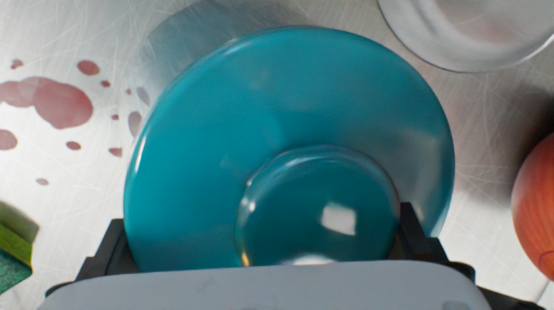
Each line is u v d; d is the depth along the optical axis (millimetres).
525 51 291
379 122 238
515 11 308
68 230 320
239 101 224
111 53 300
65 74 298
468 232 375
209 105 222
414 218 233
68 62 297
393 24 301
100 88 304
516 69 350
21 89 295
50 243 320
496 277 390
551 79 357
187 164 227
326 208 219
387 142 241
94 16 293
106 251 223
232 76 221
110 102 307
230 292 170
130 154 225
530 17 303
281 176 212
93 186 317
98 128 309
